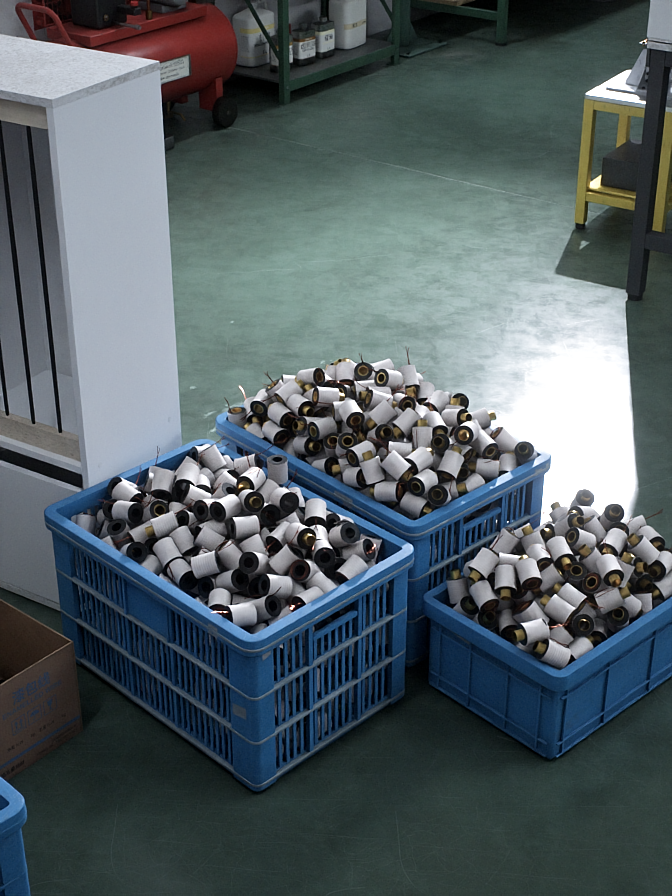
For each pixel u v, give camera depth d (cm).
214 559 260.8
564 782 264.4
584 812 257.7
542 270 475.8
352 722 274.8
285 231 507.0
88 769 267.6
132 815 257.2
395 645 275.4
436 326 437.6
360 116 626.9
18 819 208.8
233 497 273.4
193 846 250.6
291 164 570.7
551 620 270.4
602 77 680.9
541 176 557.7
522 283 466.4
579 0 822.6
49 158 297.1
